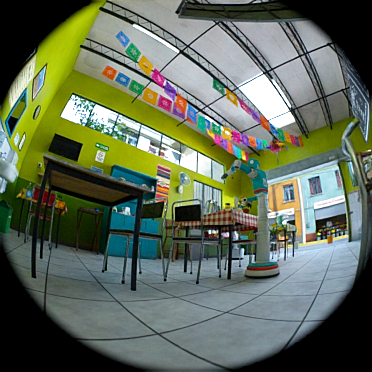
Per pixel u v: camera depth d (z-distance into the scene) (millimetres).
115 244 3076
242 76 3942
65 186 1331
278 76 3700
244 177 7537
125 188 1181
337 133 4627
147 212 1813
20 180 2294
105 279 1127
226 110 5252
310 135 5550
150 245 3588
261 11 1293
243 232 6745
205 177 6052
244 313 638
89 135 3644
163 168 4931
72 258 1628
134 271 1040
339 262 1306
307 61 2789
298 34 2354
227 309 722
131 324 479
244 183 7449
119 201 1546
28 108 1772
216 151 6908
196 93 4681
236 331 455
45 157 800
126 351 281
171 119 5655
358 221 3392
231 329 478
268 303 727
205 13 1367
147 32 2597
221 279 1609
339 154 4188
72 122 3377
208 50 3319
